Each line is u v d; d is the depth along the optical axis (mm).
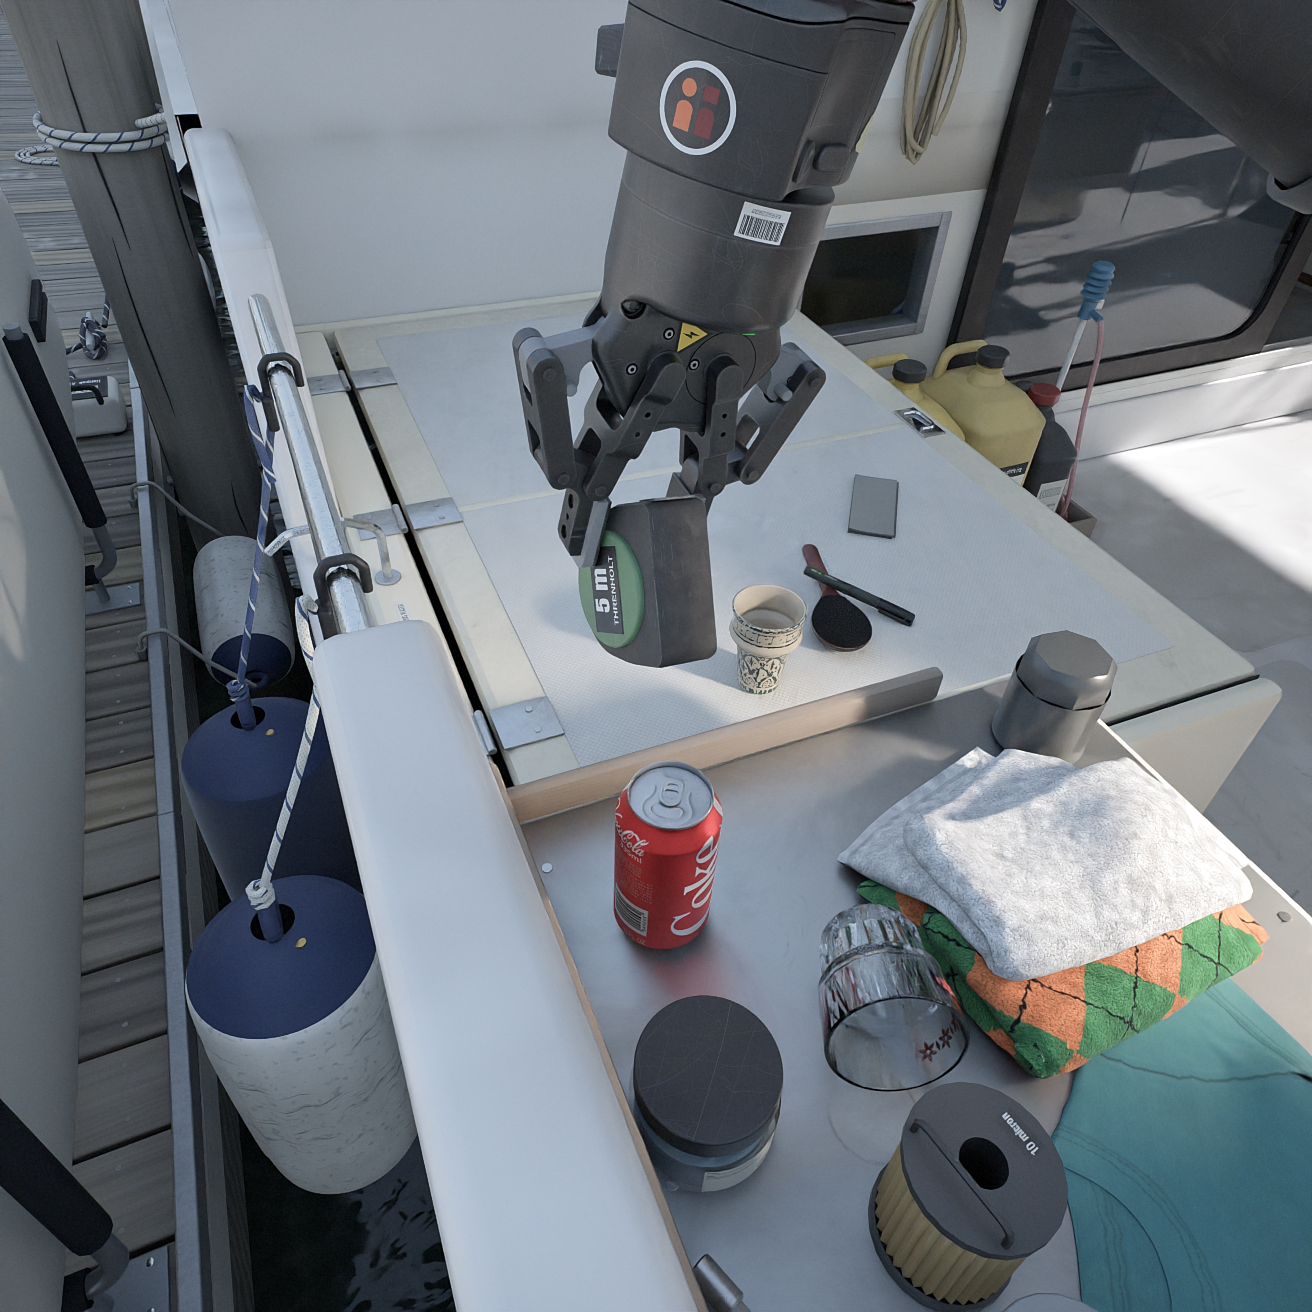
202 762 1286
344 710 474
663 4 265
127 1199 1271
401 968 374
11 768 1267
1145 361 2647
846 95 296
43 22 1930
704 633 419
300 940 1000
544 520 1300
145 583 2126
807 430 1513
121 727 1878
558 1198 314
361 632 517
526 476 1380
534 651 1103
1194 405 2825
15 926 1151
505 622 1141
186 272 2314
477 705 2097
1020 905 554
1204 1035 577
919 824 587
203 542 2769
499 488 1354
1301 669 2143
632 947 605
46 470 1877
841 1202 502
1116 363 2607
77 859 1464
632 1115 473
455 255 1761
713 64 266
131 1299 1187
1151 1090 551
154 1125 1339
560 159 1728
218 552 2405
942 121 1928
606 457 390
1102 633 1168
